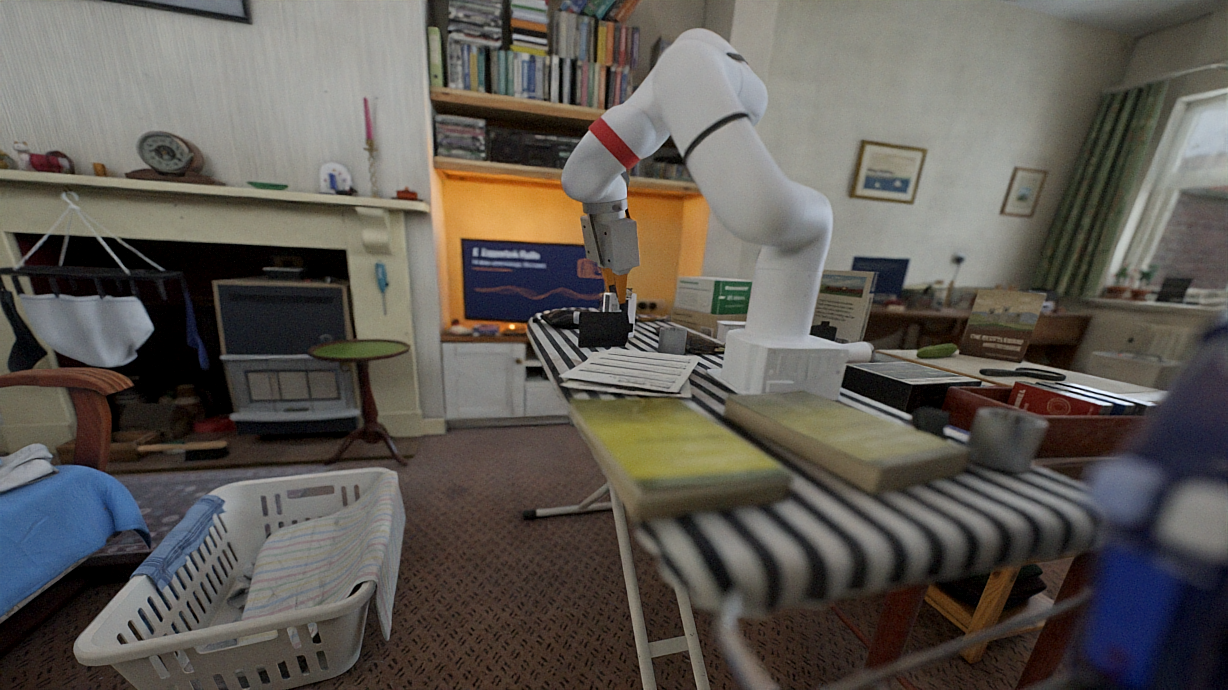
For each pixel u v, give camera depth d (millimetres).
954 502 326
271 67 1546
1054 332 3050
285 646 816
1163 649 166
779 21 2322
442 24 1989
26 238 1563
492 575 1205
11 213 1480
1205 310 2559
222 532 1122
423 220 1810
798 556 259
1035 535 305
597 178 671
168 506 1423
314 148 1648
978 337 1190
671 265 2606
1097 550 175
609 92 1965
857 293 1091
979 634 265
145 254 1987
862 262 2723
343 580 963
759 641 1041
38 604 998
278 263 1943
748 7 1954
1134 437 162
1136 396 876
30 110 1437
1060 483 365
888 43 2495
